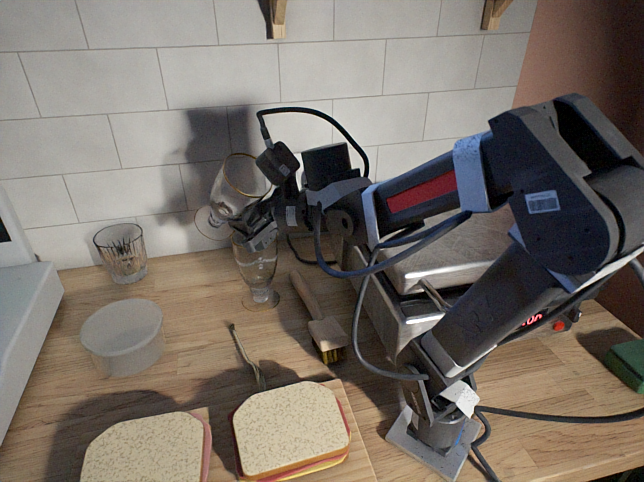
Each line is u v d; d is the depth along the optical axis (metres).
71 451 0.528
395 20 0.756
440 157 0.360
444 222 0.348
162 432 0.496
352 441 0.519
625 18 0.874
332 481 0.479
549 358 0.650
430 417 0.466
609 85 0.949
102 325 0.715
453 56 0.817
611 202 0.257
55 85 0.681
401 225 0.432
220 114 0.767
